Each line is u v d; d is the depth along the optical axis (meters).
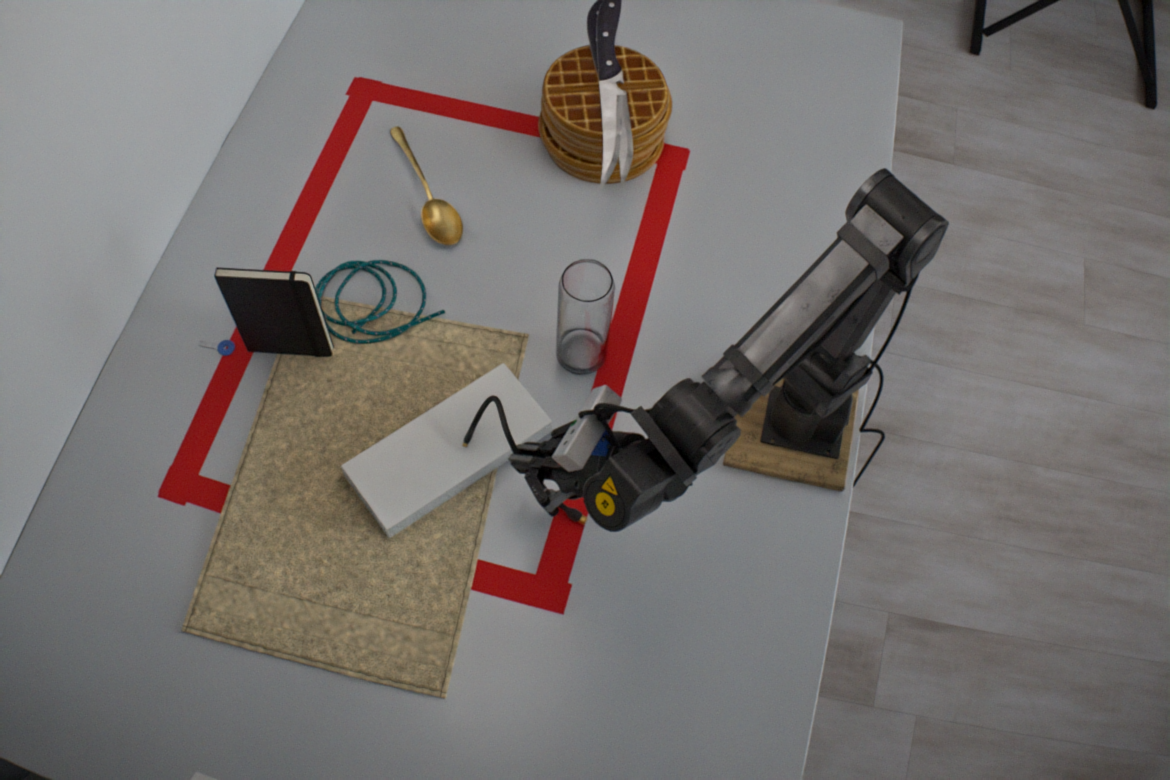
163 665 1.182
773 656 1.198
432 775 1.118
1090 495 2.136
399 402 1.389
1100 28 2.970
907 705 1.893
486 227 1.555
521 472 1.229
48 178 1.203
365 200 1.582
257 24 1.667
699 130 1.663
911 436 2.230
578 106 1.541
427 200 1.583
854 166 1.624
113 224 1.372
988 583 2.032
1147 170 2.658
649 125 1.526
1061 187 2.623
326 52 1.756
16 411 1.223
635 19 1.803
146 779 1.101
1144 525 2.089
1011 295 2.435
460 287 1.497
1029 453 2.199
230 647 1.199
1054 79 2.844
